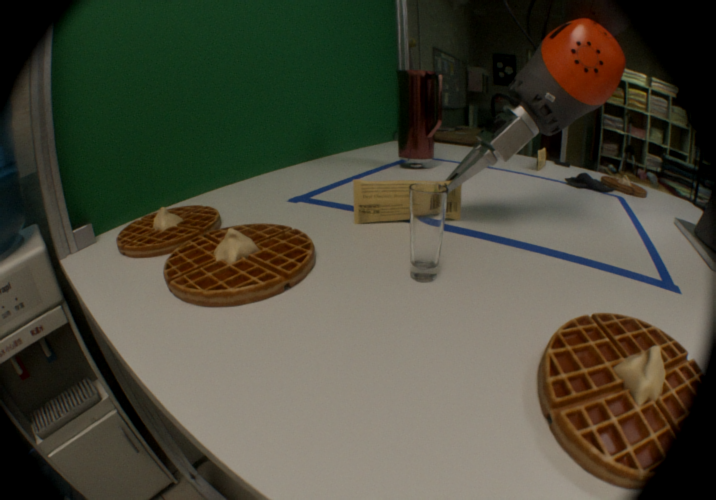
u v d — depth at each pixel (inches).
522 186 27.23
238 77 26.30
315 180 28.72
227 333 10.51
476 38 145.17
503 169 33.74
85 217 18.31
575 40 11.63
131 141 20.00
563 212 20.97
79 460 21.26
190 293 11.72
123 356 9.10
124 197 20.77
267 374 8.89
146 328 10.55
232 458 6.33
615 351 7.55
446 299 12.00
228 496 34.02
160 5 17.32
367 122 45.41
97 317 10.93
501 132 15.18
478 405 7.54
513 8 127.01
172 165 23.67
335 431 7.17
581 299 11.27
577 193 26.20
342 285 13.14
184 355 9.43
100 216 19.37
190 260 13.89
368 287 12.95
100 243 18.15
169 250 16.11
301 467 6.24
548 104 13.73
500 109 158.97
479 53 151.08
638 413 5.31
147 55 18.47
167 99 21.40
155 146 21.88
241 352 9.70
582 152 141.47
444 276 13.50
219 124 26.33
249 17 24.65
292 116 33.38
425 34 93.49
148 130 20.93
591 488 4.53
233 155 28.60
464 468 5.94
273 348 9.90
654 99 94.65
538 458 5.75
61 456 19.36
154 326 10.68
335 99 38.39
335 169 32.66
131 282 13.53
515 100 14.81
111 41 15.50
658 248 15.24
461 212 20.58
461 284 12.88
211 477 36.43
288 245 15.13
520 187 26.86
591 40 11.10
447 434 6.86
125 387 21.23
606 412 5.74
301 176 30.40
